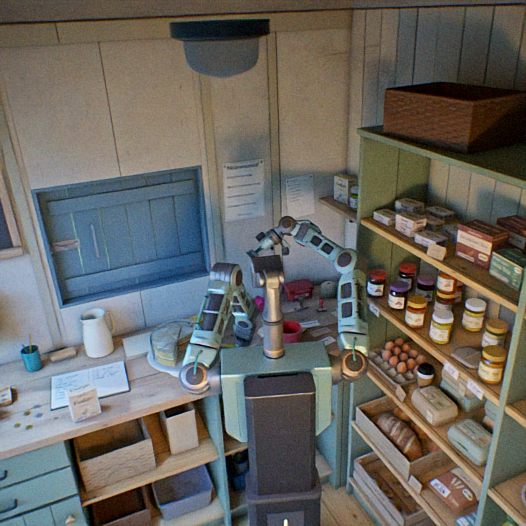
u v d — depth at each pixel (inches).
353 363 64.83
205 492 96.69
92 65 78.67
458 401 78.46
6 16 72.08
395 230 75.22
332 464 105.81
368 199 79.18
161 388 83.40
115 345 94.70
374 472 104.24
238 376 61.11
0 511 75.51
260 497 63.16
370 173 77.47
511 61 64.23
